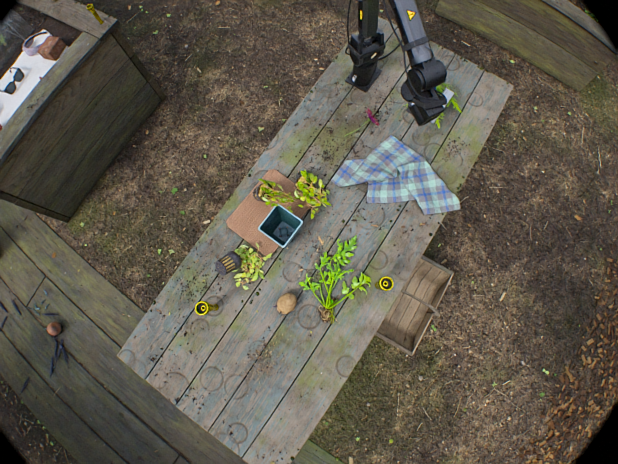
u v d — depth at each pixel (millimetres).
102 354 1600
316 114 979
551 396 1413
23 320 1668
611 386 1386
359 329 824
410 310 1544
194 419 792
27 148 1330
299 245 885
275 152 957
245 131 1850
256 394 800
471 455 1380
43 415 1532
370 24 777
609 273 1532
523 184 1677
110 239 1743
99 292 1680
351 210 900
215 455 1455
